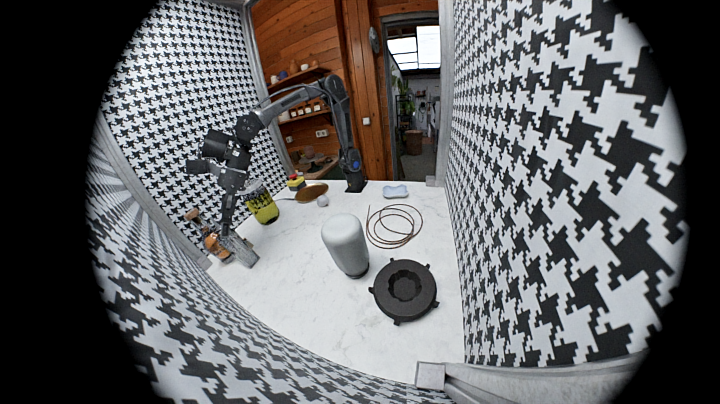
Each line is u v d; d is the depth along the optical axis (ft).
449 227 1.316
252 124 0.838
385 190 1.883
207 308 0.282
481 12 0.390
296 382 0.201
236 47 0.997
